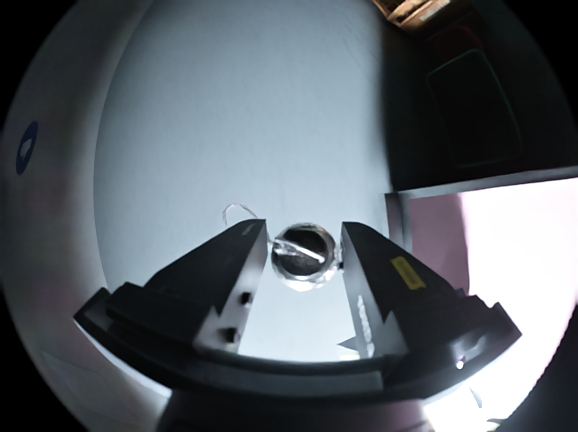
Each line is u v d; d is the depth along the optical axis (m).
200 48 0.230
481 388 0.080
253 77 0.261
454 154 0.391
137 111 0.198
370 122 0.337
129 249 0.193
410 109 0.399
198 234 0.229
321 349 0.279
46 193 0.125
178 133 0.222
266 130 0.265
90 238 0.168
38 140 0.100
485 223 0.152
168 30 0.204
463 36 0.284
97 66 0.152
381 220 0.330
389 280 0.057
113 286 0.177
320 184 0.290
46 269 0.113
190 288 0.053
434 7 0.249
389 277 0.058
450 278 0.205
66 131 0.141
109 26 0.136
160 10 0.187
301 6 0.310
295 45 0.292
